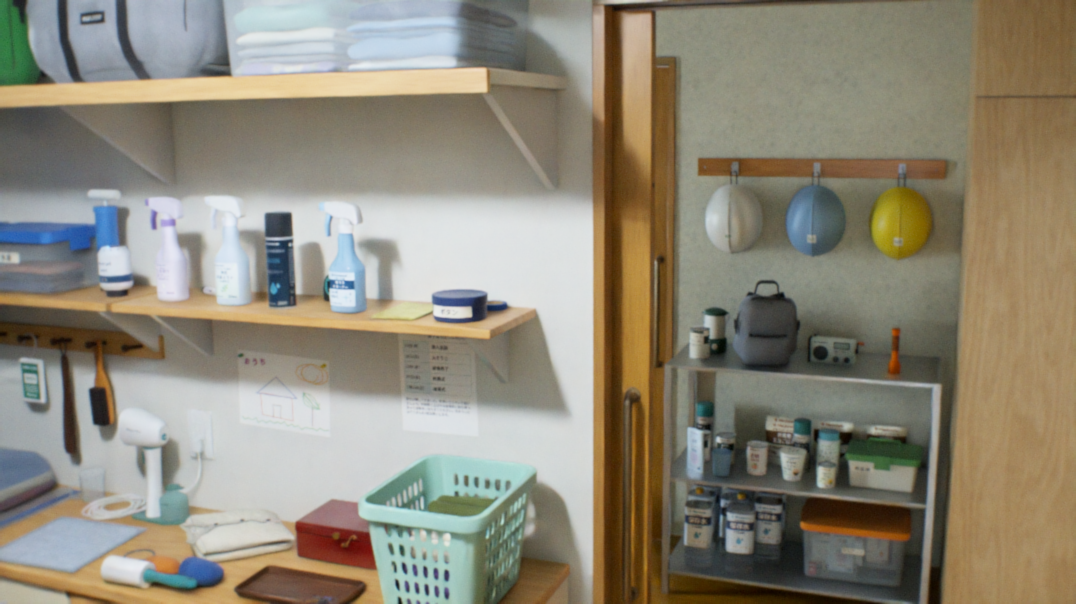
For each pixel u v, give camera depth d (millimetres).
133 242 2471
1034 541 3308
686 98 4027
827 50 3813
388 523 1888
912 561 3925
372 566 2152
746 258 4043
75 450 2581
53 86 1983
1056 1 3042
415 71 1704
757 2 1924
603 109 1995
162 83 1889
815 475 3827
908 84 3731
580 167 2043
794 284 3993
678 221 4116
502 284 2142
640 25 2003
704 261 4104
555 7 2009
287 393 2377
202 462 2501
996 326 3249
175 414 2508
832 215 3770
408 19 1767
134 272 2484
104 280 2280
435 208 2169
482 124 2102
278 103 2265
